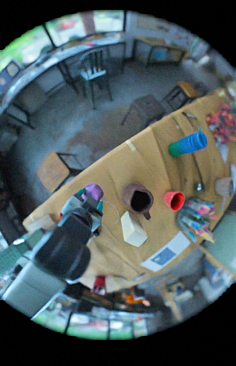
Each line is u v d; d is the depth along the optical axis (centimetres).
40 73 57.6
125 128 139.5
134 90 136.7
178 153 42.7
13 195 150.6
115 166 51.6
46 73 86.7
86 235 14.4
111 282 54.1
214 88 118.7
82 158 142.7
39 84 99.5
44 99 135.4
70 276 6.6
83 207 20.0
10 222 122.0
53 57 55.2
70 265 7.3
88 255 9.8
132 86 136.5
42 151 145.0
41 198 147.1
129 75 135.6
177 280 142.2
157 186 51.1
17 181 149.0
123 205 51.9
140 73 134.3
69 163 143.6
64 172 78.5
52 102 142.5
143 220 51.8
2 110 59.6
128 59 130.5
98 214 22.4
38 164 145.8
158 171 50.9
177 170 50.4
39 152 145.3
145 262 52.3
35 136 145.1
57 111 142.5
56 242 8.4
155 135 50.4
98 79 85.4
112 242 52.7
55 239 8.6
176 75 129.2
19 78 56.8
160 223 51.4
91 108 140.4
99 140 141.3
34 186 147.1
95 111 140.3
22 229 121.0
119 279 53.7
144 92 136.1
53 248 7.6
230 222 91.8
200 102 47.2
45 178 79.4
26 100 107.0
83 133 141.8
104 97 139.1
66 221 13.9
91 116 140.8
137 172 51.3
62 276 6.4
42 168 79.3
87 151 142.3
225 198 48.3
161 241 51.6
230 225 86.6
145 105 78.2
